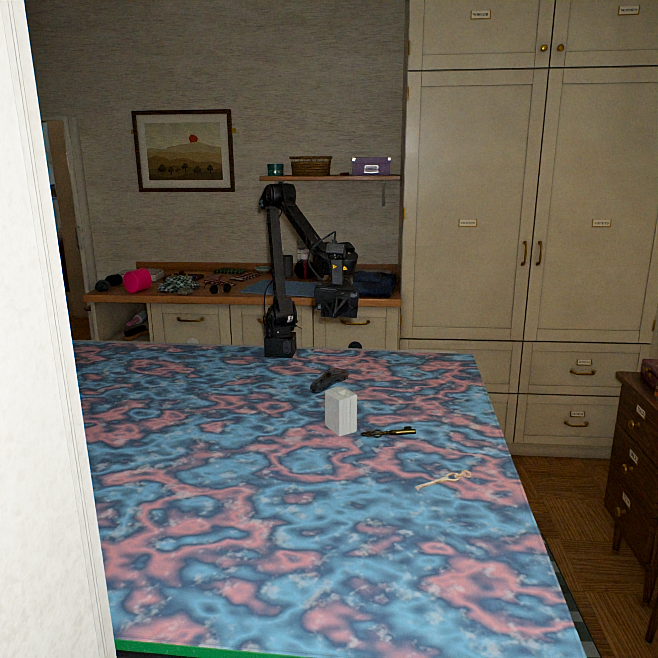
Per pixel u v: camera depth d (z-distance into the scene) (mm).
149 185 3311
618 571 2196
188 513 1117
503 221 2665
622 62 2429
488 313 2795
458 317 2815
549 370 2849
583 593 2089
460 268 2746
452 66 2493
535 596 901
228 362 1927
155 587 927
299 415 1532
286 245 3352
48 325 326
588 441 2931
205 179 3271
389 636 829
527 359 2837
